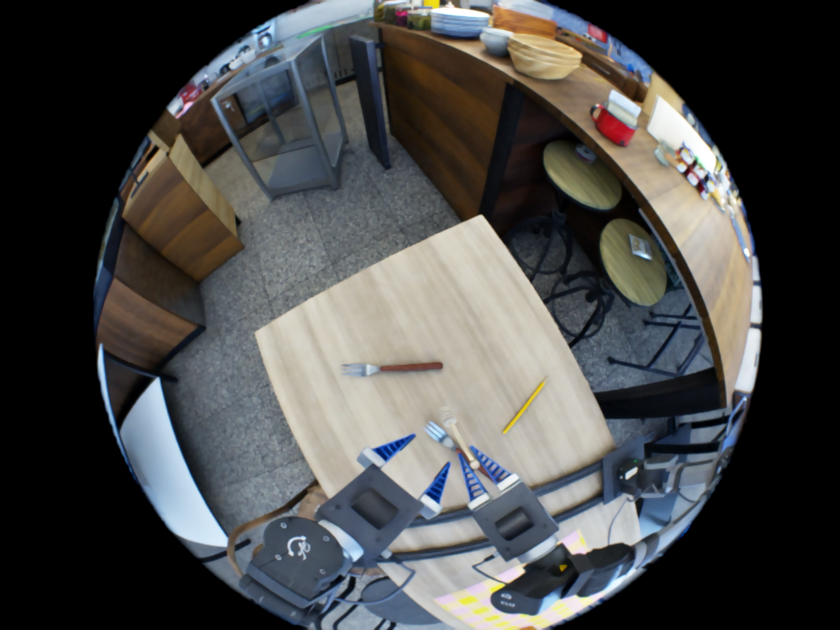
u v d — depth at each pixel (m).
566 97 0.545
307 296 1.432
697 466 0.236
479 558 0.466
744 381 0.380
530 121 0.708
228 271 1.485
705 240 0.428
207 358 1.336
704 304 0.384
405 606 0.617
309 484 1.076
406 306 0.626
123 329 0.748
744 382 0.377
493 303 0.627
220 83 1.036
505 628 0.341
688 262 0.405
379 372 0.589
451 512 0.498
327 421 0.560
